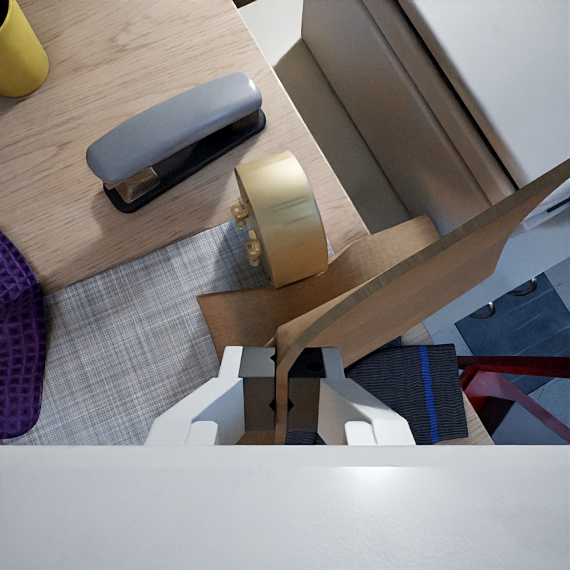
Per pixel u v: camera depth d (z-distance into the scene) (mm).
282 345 110
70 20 365
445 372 329
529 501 61
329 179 354
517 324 1111
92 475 64
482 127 310
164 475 64
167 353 323
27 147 346
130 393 317
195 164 342
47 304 324
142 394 317
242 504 60
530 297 1124
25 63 325
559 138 303
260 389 105
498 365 840
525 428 817
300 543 55
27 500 60
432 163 386
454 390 327
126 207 333
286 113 361
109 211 340
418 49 330
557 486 64
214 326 310
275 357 114
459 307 475
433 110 347
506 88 307
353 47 412
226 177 350
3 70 317
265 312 308
